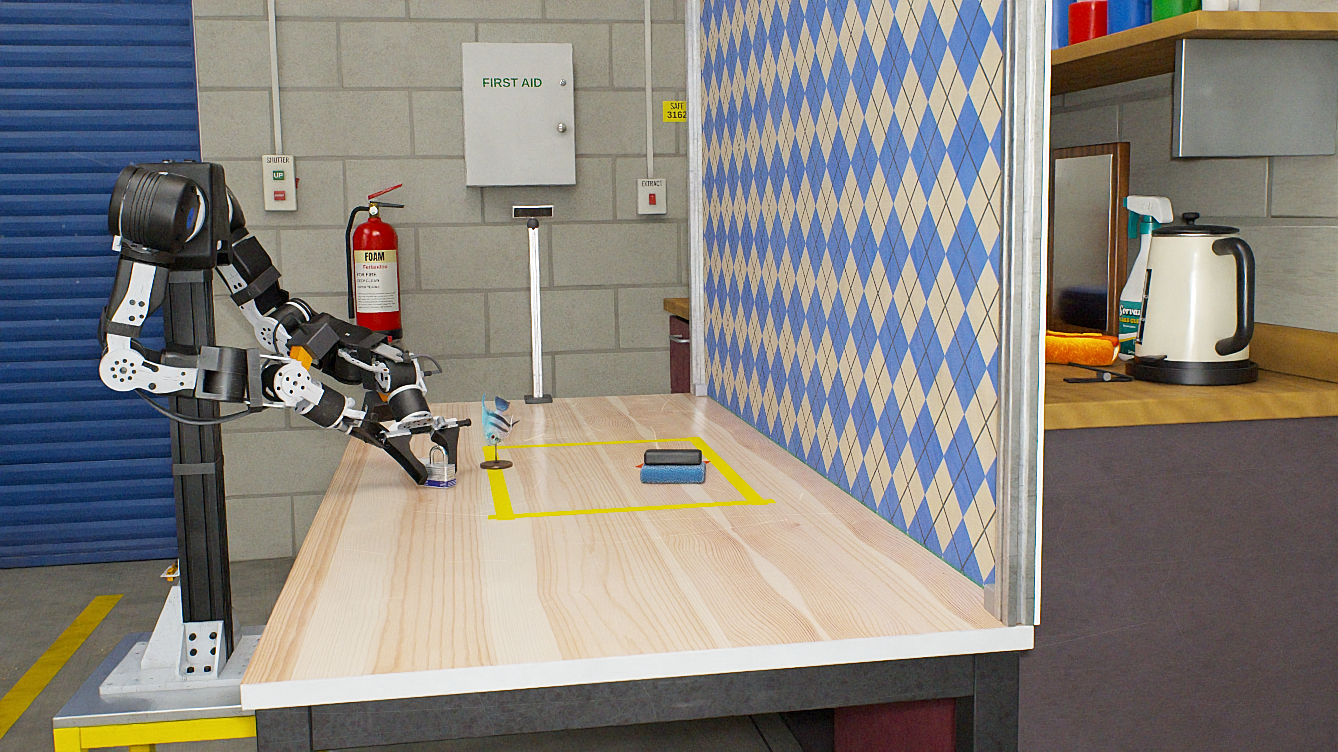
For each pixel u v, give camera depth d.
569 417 2.608
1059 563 1.687
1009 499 1.247
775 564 1.500
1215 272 1.790
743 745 2.762
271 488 4.292
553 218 4.349
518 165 4.158
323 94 4.174
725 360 2.677
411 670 1.170
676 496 1.867
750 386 2.457
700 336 2.890
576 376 4.426
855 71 1.757
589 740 2.802
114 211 1.675
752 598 1.370
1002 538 1.271
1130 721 1.733
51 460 4.277
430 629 1.285
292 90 4.157
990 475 1.359
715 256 2.739
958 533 1.452
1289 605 1.755
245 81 4.128
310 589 1.430
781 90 2.149
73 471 4.282
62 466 4.277
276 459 4.284
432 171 4.262
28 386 4.237
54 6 4.150
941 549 1.506
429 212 4.276
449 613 1.335
